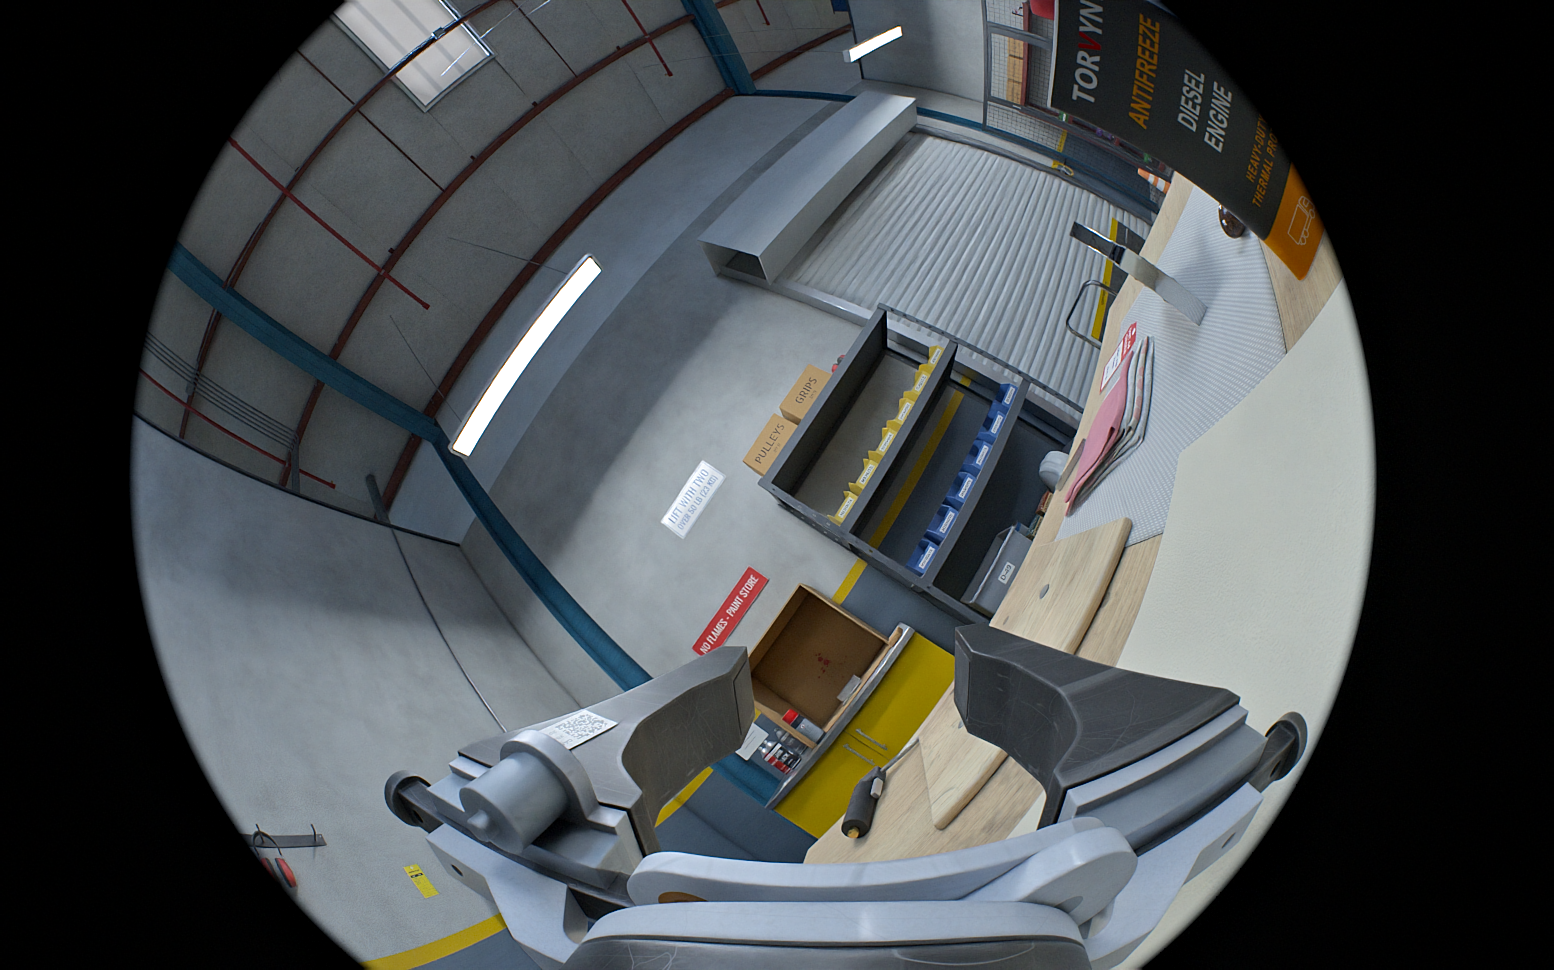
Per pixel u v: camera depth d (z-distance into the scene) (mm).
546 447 3102
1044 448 2096
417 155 2234
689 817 1943
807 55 4486
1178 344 249
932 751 375
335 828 468
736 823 1931
